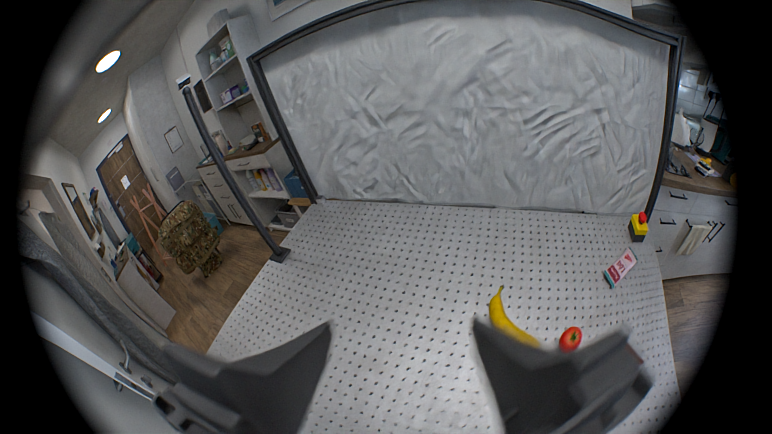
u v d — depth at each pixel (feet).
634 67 0.630
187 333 4.915
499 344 0.248
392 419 1.108
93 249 2.603
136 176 8.956
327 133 2.510
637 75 0.652
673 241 1.258
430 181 2.413
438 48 1.536
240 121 6.233
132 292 4.061
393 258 2.187
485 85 1.603
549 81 1.322
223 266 6.937
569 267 1.510
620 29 0.502
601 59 0.876
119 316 1.273
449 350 1.411
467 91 1.696
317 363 0.298
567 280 1.439
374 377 1.391
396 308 1.791
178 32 4.444
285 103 2.423
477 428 0.885
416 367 1.381
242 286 6.030
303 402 0.241
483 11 1.185
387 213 2.684
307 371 0.268
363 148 2.494
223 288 6.132
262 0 3.493
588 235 1.626
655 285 0.769
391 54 1.719
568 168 1.670
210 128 7.262
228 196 7.322
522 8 1.004
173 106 7.193
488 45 1.368
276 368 0.209
